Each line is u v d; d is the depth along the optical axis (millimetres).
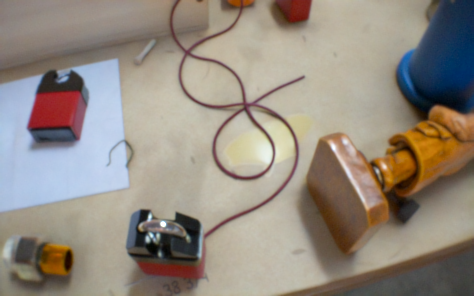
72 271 347
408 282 1033
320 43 497
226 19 520
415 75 436
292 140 420
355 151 310
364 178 297
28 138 422
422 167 316
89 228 369
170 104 446
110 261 353
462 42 361
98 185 392
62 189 389
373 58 485
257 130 427
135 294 337
